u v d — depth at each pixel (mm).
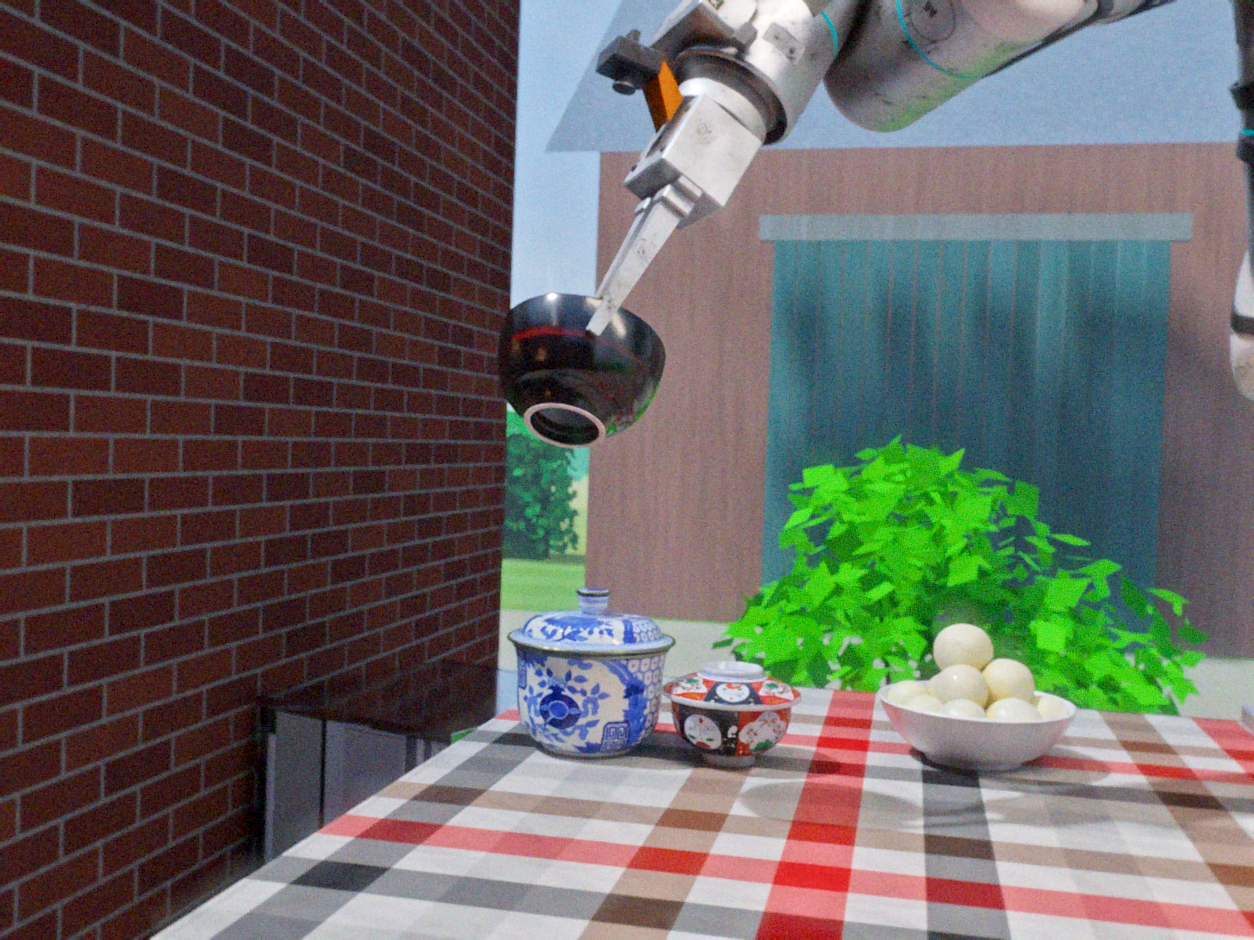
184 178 2512
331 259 3145
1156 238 7647
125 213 2332
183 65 2493
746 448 8300
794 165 8198
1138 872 806
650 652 1025
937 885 768
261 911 688
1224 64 8073
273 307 2876
